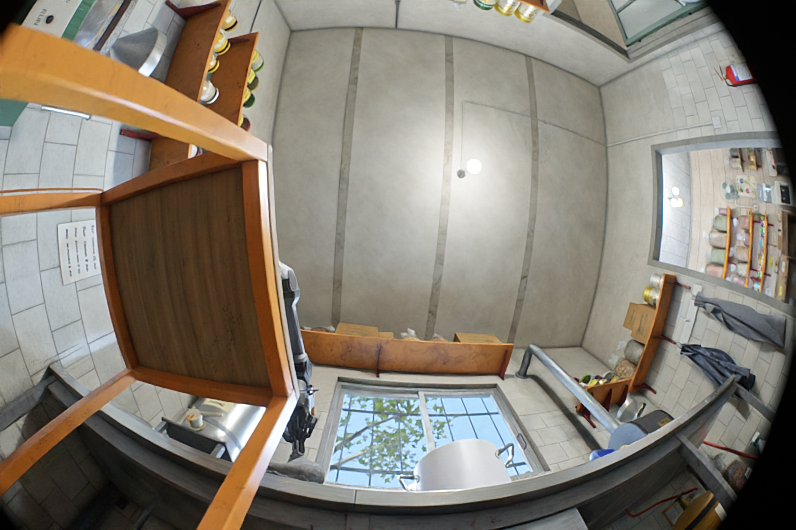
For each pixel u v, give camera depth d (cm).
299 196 215.9
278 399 31.1
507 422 136.4
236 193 29.2
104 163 59.1
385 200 212.7
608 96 159.1
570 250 209.1
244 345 33.0
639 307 134.0
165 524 47.6
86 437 42.4
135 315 33.9
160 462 33.6
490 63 180.0
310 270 227.6
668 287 109.6
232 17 75.3
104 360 65.1
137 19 42.0
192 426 69.6
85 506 28.6
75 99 5.2
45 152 31.3
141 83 8.7
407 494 35.3
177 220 30.3
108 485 45.6
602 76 147.8
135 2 19.4
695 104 52.2
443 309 227.4
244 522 38.6
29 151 24.6
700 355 65.8
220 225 30.0
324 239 221.8
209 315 32.6
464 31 165.6
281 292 32.3
